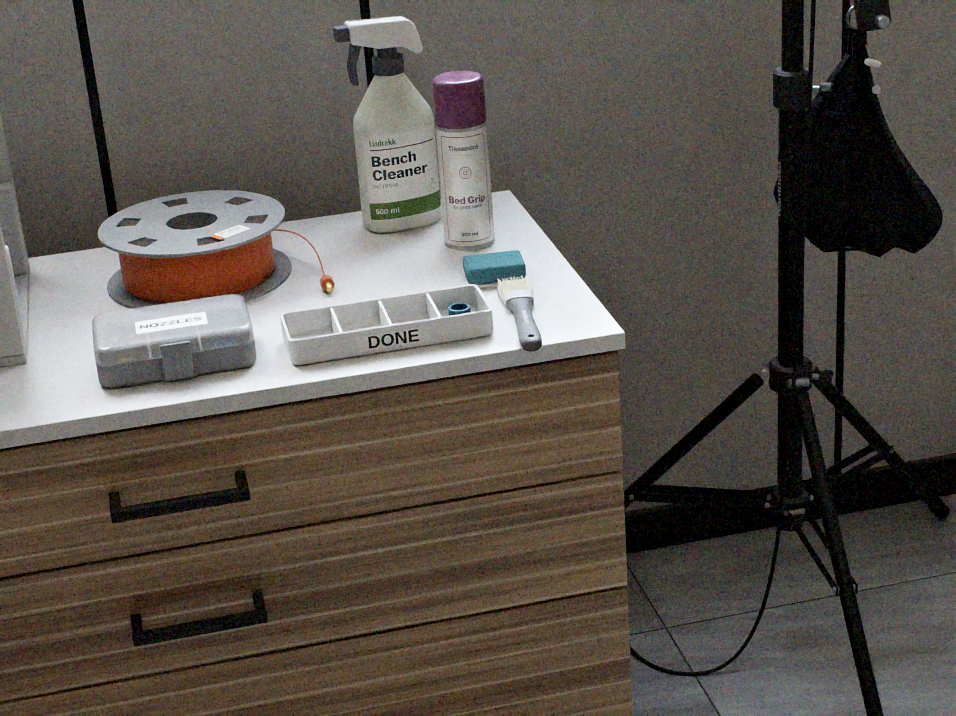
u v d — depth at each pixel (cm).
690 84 223.7
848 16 203.0
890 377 248.4
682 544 250.0
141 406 157.3
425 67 214.7
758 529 251.9
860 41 203.9
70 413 157.0
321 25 209.7
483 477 168.3
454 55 214.9
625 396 239.6
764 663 221.6
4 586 161.0
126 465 159.1
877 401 249.5
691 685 218.3
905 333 246.1
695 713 212.9
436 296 171.2
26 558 160.4
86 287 186.1
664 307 235.5
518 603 174.9
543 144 222.3
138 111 208.6
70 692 167.1
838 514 254.2
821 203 208.6
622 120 223.5
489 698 178.7
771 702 213.9
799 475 219.4
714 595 237.0
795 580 239.1
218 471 161.5
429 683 176.2
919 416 252.2
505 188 223.4
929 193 213.2
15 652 164.0
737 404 217.8
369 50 212.4
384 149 190.9
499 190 223.3
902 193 210.1
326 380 160.0
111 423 156.7
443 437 165.6
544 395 166.3
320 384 160.0
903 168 208.7
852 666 219.6
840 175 207.2
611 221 228.7
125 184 211.7
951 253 242.7
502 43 215.8
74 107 206.7
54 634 164.2
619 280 232.4
